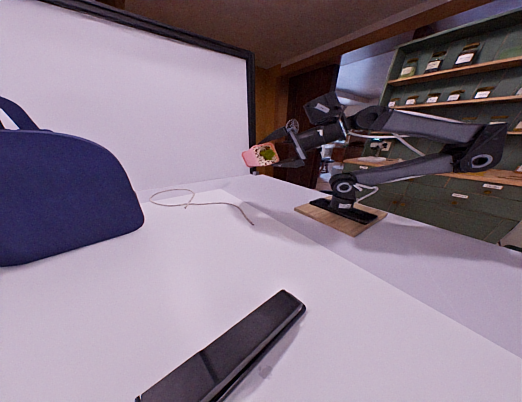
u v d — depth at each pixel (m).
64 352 0.194
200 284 0.282
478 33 1.143
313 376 0.176
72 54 0.483
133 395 0.162
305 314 0.237
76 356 0.190
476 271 0.315
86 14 0.468
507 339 0.211
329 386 0.169
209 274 0.302
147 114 0.638
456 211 1.190
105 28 0.496
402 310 0.243
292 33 1.745
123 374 0.176
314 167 2.847
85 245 0.371
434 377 0.176
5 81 0.442
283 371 0.180
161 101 0.644
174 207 0.570
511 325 0.226
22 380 0.172
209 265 0.322
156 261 0.331
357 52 1.808
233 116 0.829
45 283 0.281
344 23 1.579
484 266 0.327
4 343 0.201
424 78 1.338
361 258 0.345
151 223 0.469
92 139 0.582
